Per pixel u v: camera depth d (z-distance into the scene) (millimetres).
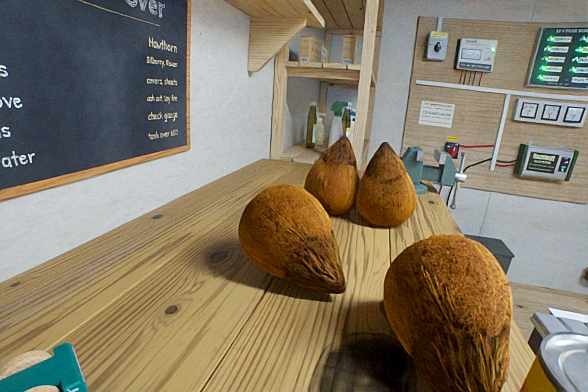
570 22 1525
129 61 460
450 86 1777
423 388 239
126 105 472
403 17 1770
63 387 172
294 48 1319
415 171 818
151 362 246
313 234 348
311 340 291
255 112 1019
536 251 1921
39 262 371
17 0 301
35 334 260
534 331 613
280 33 845
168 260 415
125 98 467
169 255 426
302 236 346
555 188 1769
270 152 1213
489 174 1865
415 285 245
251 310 329
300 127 1629
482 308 213
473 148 1852
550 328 567
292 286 379
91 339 262
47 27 331
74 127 387
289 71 1141
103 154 443
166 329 287
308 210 359
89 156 418
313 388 237
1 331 260
